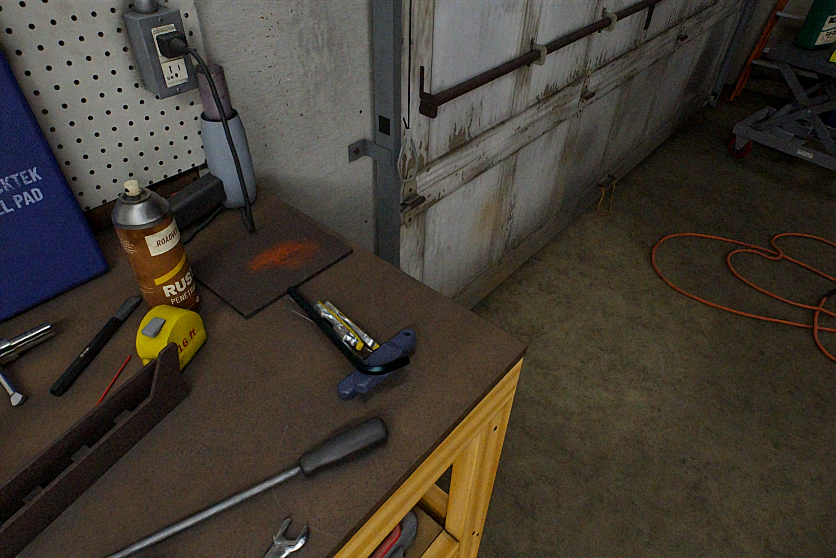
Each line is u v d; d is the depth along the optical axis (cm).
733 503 156.3
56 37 69.5
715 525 151.3
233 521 53.4
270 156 107.9
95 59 74.1
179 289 70.1
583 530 149.0
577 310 214.3
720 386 188.2
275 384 66.0
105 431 60.0
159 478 56.5
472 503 90.0
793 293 226.5
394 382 66.9
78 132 76.5
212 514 53.1
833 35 275.6
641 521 151.4
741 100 378.6
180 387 62.6
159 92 78.0
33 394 63.7
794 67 368.3
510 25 147.4
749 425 176.6
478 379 67.7
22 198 67.9
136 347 63.7
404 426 62.2
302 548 51.7
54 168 69.6
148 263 65.8
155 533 51.6
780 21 361.1
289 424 61.9
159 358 58.3
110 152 81.1
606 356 196.8
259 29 93.7
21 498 53.3
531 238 228.4
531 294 220.4
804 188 291.2
